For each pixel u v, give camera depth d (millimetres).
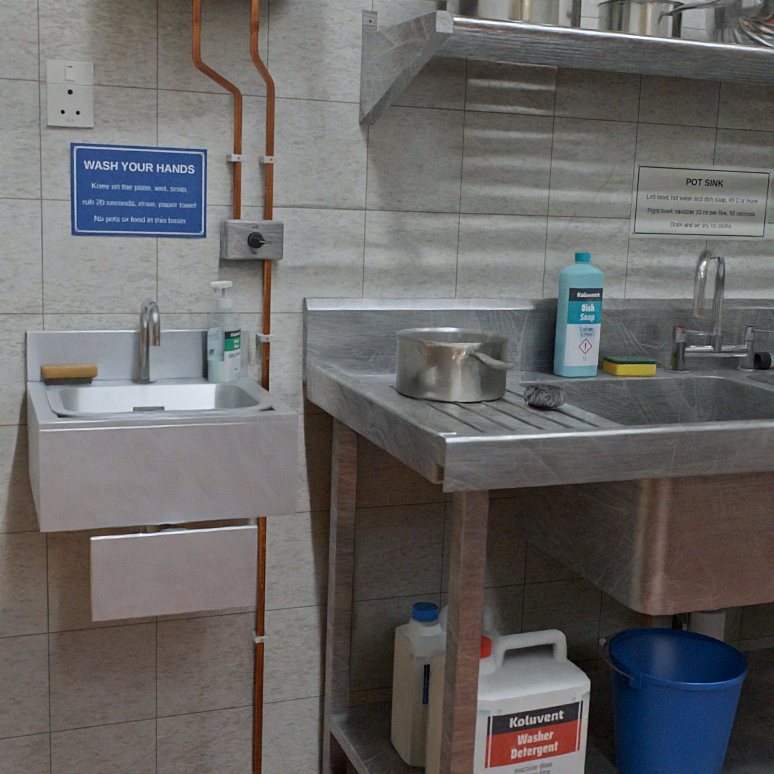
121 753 2138
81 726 2100
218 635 2167
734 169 2401
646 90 2292
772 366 2421
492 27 1766
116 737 2129
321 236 2097
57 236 1926
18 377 1945
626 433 1588
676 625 2486
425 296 2196
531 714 1742
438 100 2132
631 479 1605
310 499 2185
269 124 1989
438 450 1513
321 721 2282
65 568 2035
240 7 1968
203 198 2002
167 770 2179
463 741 1629
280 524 2172
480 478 1515
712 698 1878
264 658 2211
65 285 1945
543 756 1766
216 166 2003
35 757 2078
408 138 2124
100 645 2085
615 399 2229
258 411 1766
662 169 2336
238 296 2060
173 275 2010
